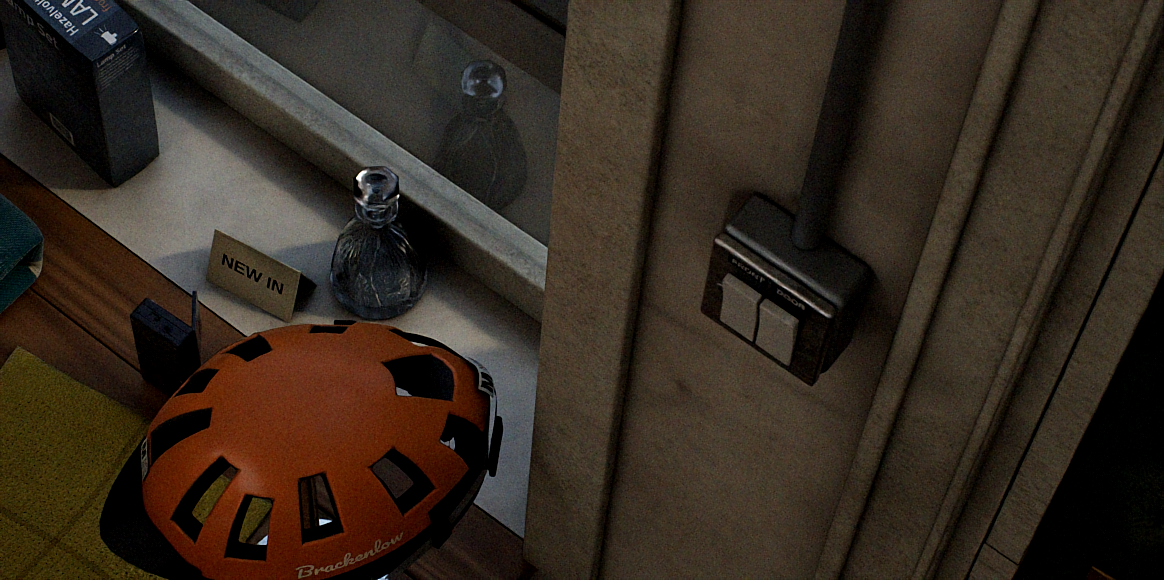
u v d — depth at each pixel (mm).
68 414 2119
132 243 2220
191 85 2314
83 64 2094
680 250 1575
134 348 2162
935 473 1530
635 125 1470
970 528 1582
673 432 1764
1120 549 1483
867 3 1239
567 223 1611
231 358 1803
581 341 1719
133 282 2197
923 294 1380
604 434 1801
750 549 1818
